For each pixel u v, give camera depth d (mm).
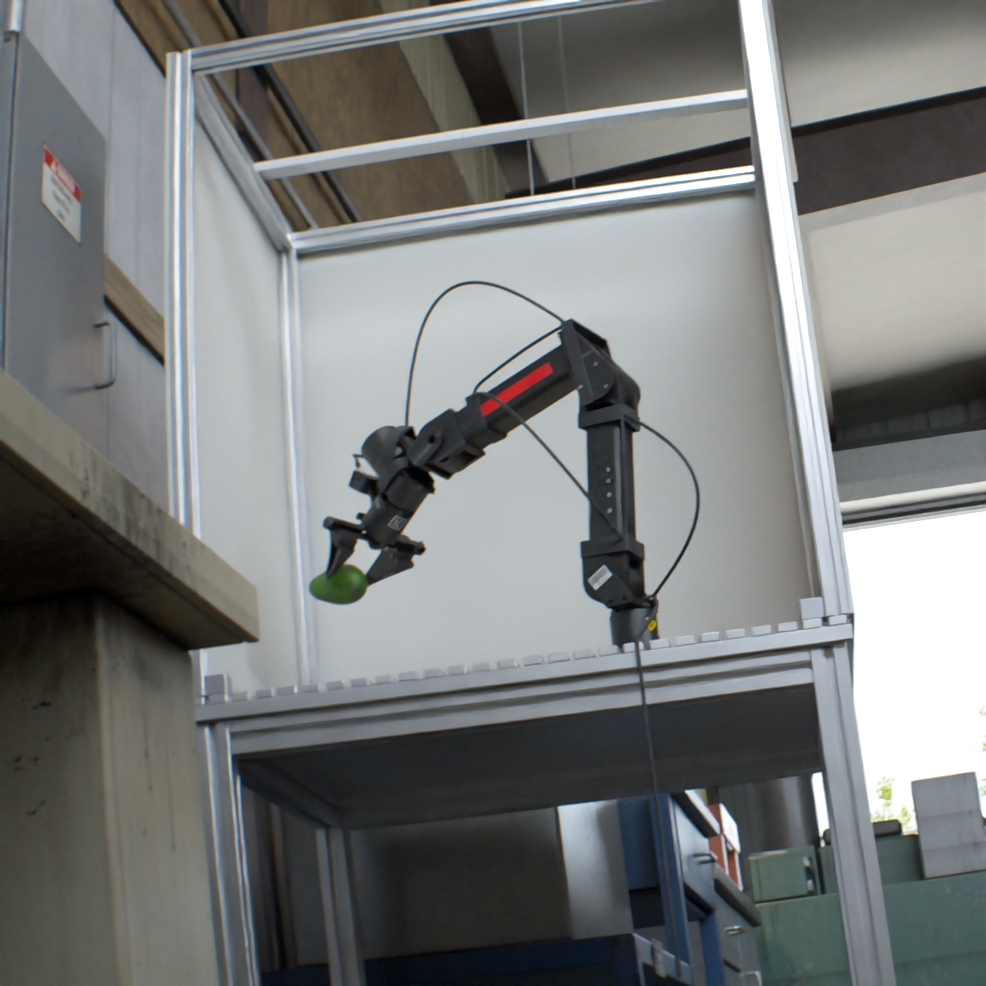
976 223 11837
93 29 3387
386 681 2474
